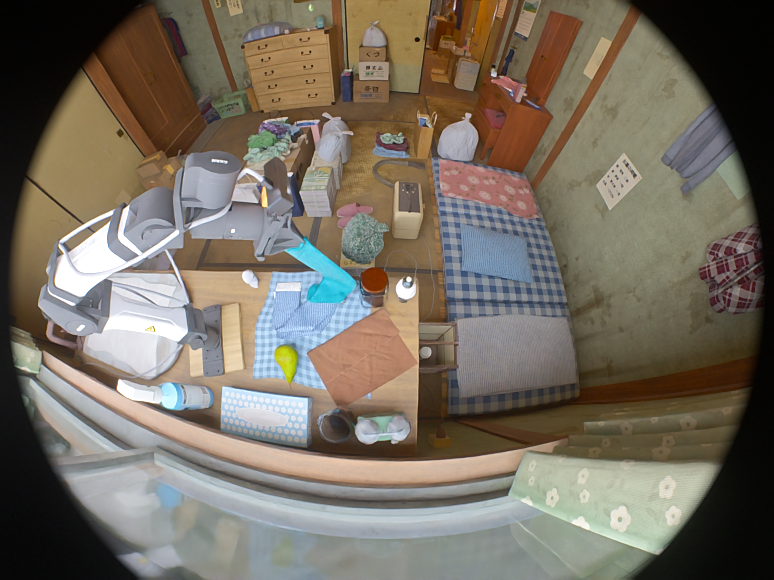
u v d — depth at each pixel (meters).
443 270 1.451
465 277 1.399
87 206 0.880
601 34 0.609
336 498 0.306
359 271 1.344
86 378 0.332
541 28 1.085
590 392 1.080
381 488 0.319
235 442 0.344
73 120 0.545
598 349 1.088
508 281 1.403
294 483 0.311
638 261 0.821
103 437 0.251
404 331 0.608
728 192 0.296
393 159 1.926
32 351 0.242
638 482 0.105
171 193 0.226
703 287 0.454
